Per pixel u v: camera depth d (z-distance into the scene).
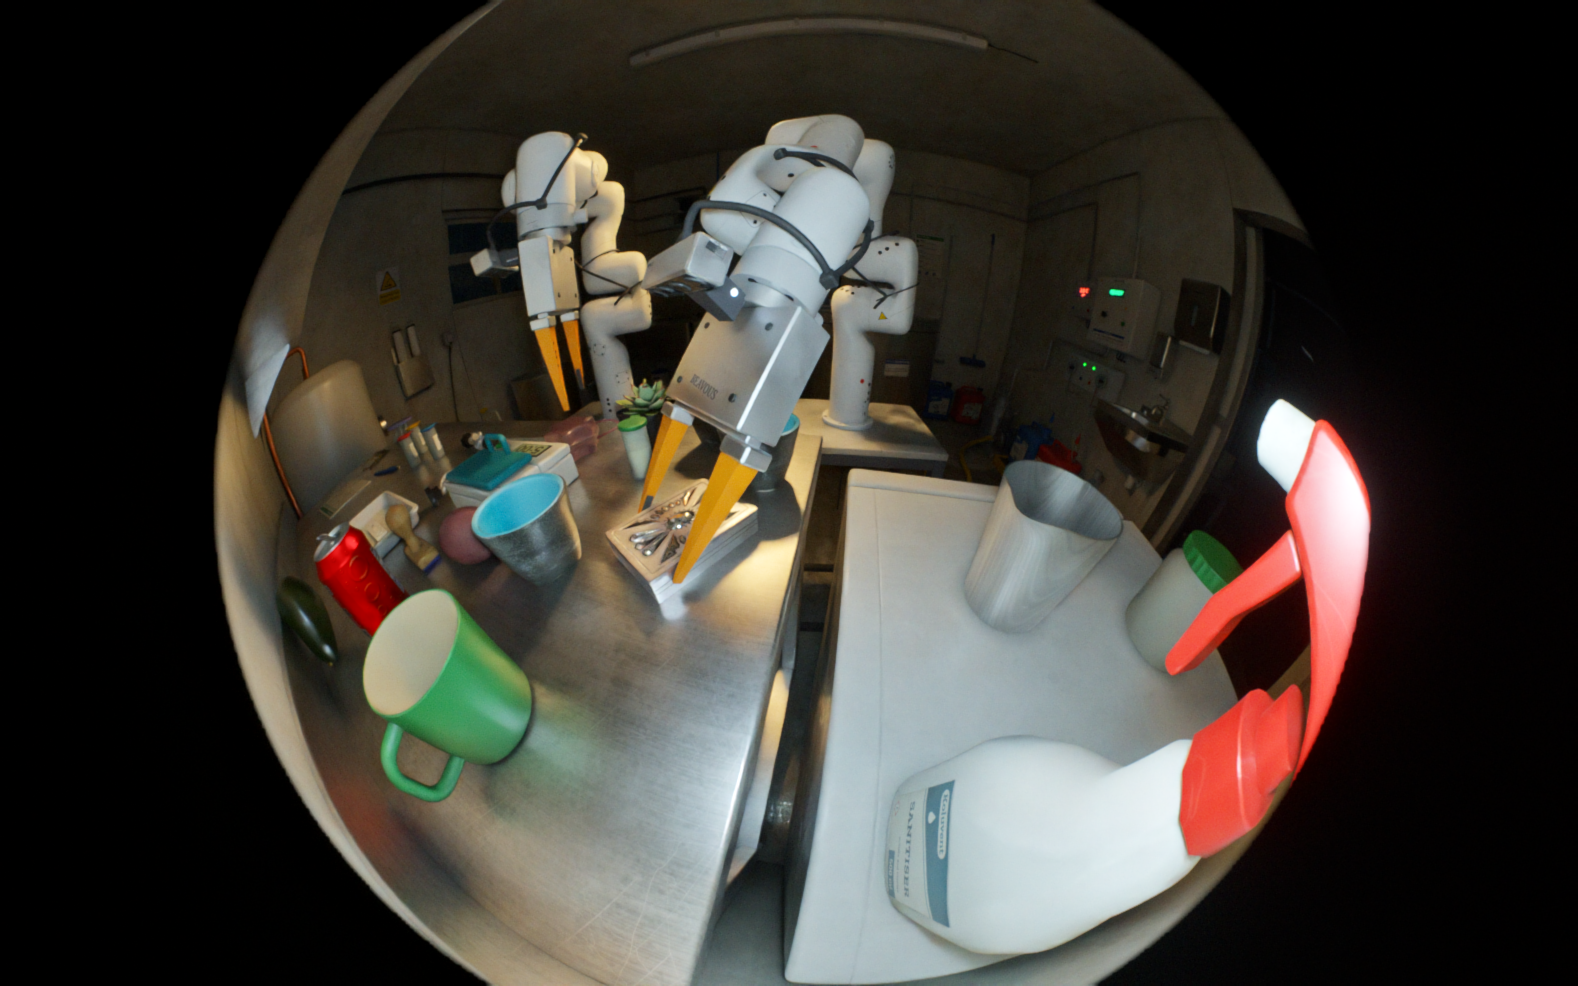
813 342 0.193
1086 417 1.595
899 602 0.288
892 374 1.963
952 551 0.344
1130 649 0.206
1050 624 0.251
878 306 0.550
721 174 2.192
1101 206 0.998
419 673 0.102
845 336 0.609
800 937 0.072
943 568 0.323
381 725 0.075
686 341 2.713
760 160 0.207
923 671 0.228
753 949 0.097
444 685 0.079
